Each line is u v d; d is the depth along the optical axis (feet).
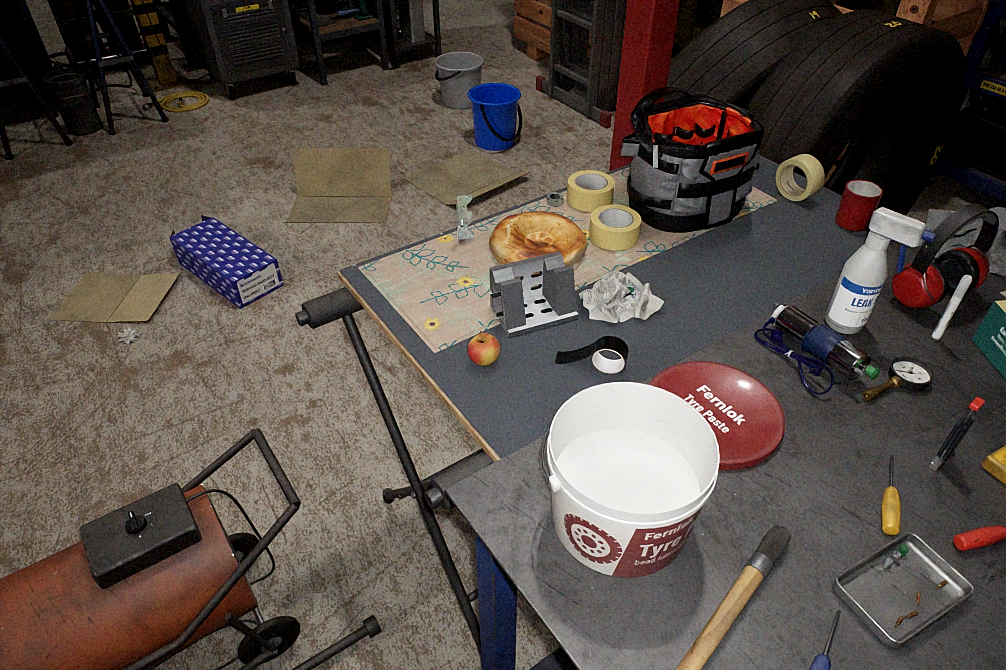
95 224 10.515
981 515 3.288
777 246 5.366
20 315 8.941
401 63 15.284
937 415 3.752
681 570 3.076
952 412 3.769
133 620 4.642
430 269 5.128
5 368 8.224
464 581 6.226
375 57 15.544
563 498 2.898
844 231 5.521
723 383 3.864
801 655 2.801
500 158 12.069
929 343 4.178
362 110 13.500
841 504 3.332
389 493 6.603
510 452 3.879
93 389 7.973
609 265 5.170
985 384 3.925
